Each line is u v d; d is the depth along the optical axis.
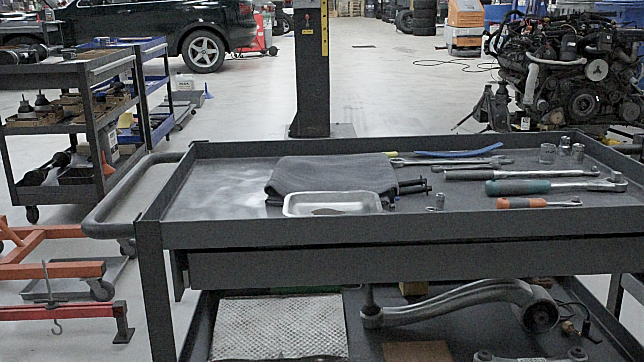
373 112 5.815
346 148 1.238
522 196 0.974
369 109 5.966
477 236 0.826
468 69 8.698
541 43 3.811
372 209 0.896
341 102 6.374
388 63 9.627
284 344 1.112
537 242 0.858
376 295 1.290
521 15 3.693
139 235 0.802
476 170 1.057
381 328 1.164
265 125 5.362
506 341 1.111
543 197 0.967
